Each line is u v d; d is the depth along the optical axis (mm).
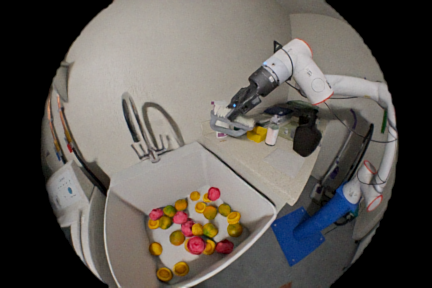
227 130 340
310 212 861
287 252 582
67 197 123
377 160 375
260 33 572
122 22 150
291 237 693
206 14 335
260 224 338
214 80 572
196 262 322
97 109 281
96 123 297
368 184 155
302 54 164
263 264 551
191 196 616
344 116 730
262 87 228
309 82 190
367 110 432
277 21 580
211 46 459
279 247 651
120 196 377
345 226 514
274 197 332
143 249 296
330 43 465
